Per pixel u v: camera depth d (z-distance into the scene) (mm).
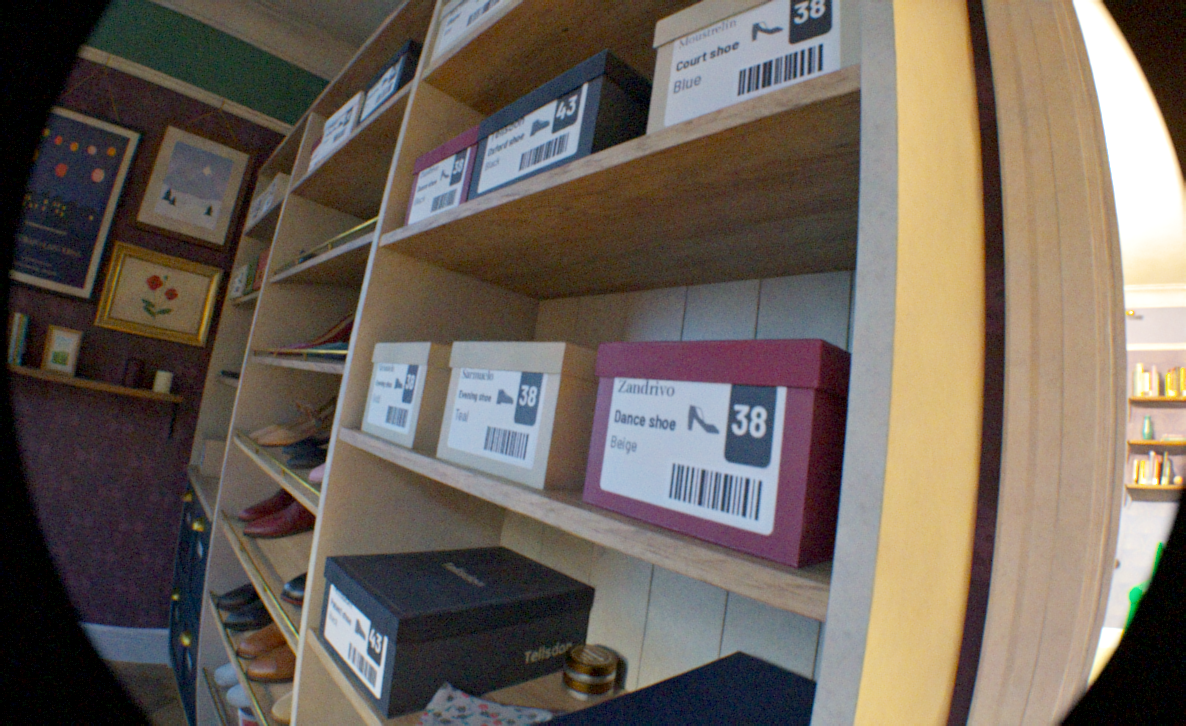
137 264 1819
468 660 624
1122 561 3234
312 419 1389
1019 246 499
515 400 513
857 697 231
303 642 719
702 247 620
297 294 1524
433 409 657
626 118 524
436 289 893
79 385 1580
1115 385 436
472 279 943
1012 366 484
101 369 1733
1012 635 433
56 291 1597
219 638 1324
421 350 666
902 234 275
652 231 592
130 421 1802
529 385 504
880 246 274
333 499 763
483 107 935
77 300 1656
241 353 2062
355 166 1261
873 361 264
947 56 425
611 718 419
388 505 825
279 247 1486
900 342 267
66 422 1632
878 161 283
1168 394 3131
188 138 1938
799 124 353
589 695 658
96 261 1712
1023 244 497
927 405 313
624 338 863
